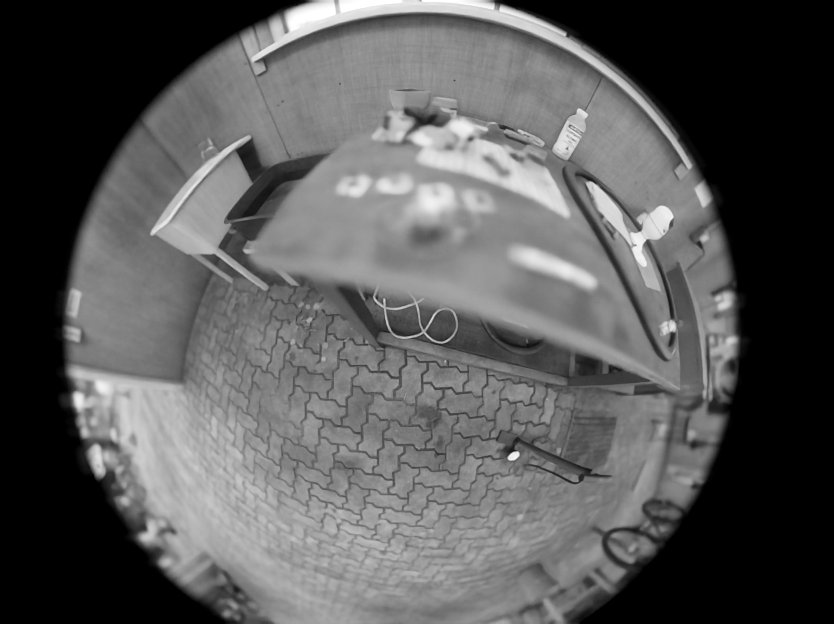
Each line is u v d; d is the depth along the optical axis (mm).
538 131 265
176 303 802
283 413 891
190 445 761
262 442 838
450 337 748
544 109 173
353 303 409
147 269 421
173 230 305
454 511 737
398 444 860
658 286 166
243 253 1182
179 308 845
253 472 776
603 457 705
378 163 209
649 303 155
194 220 365
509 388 909
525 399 889
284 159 579
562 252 169
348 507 753
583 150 221
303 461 827
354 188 190
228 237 1203
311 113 346
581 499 626
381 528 711
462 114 324
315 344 983
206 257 1022
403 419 888
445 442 854
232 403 891
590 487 645
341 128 442
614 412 796
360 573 562
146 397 811
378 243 168
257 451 820
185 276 841
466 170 201
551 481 731
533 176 206
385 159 212
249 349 981
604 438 744
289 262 173
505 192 193
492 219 177
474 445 843
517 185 198
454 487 789
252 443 831
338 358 969
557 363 716
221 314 1053
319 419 888
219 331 1013
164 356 708
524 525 647
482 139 250
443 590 470
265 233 181
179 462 681
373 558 624
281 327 1015
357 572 565
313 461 829
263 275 1105
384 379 937
